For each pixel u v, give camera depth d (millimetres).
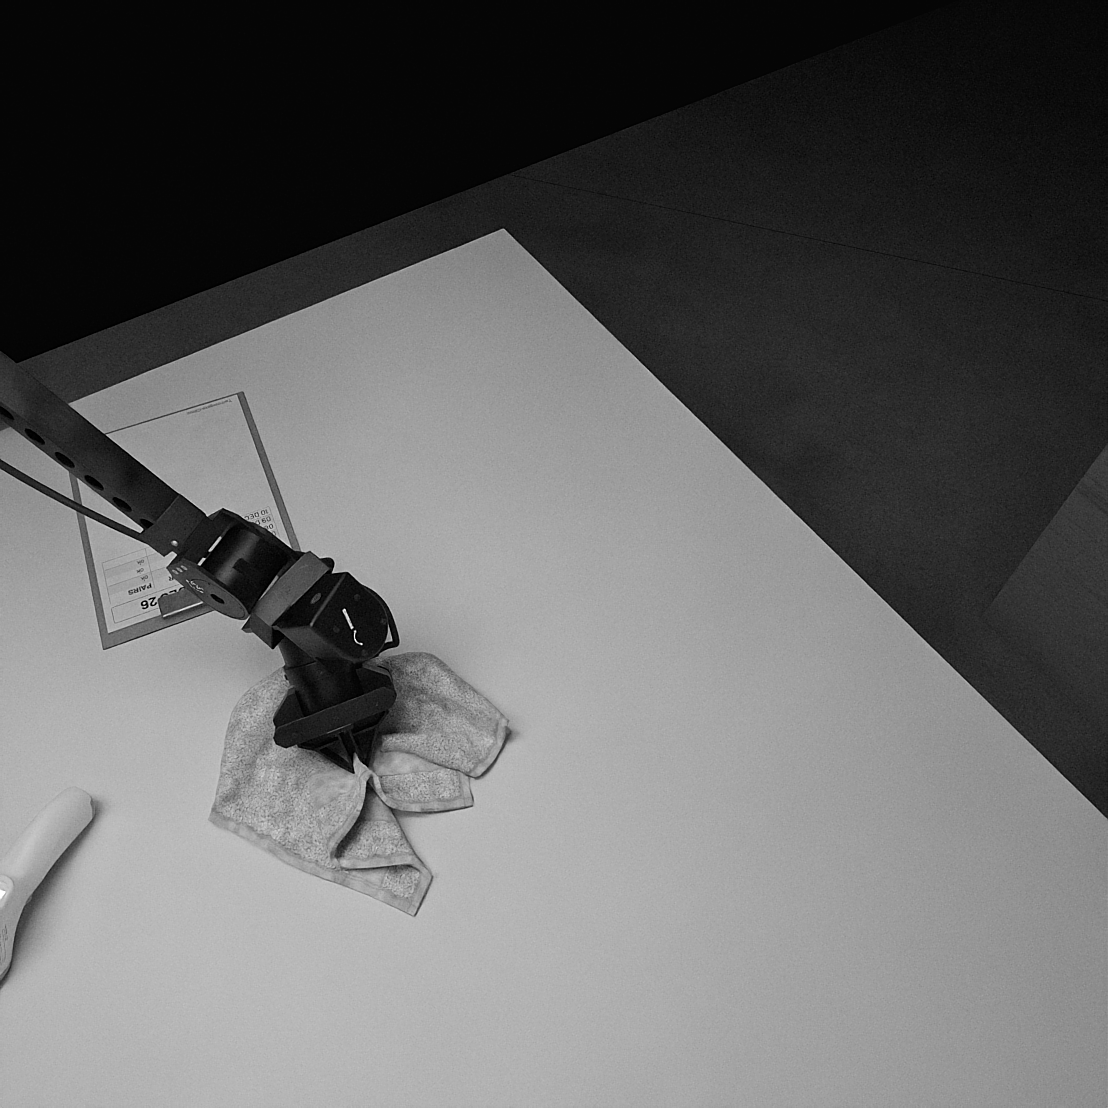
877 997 777
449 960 796
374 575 1029
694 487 1098
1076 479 2067
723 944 802
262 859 848
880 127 2899
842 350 2315
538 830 861
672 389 2241
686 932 808
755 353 2311
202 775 895
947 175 2746
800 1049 755
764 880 833
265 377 1211
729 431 2160
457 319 1274
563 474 1111
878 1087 739
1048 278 2469
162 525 751
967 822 862
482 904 823
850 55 3158
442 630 987
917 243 2561
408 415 1170
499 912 819
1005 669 1793
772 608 999
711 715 927
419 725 912
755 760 899
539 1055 754
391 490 1099
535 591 1015
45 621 997
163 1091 741
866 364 2285
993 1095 735
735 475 1108
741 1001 776
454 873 839
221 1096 739
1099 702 1695
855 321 2377
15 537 1063
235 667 963
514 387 1197
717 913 817
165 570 1029
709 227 2610
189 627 992
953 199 2677
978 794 878
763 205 2668
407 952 800
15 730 924
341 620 771
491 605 1005
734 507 1080
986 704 932
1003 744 907
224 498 1088
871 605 1000
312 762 861
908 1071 745
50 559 1045
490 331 1259
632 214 2648
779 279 2476
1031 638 1767
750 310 2405
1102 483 1470
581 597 1010
